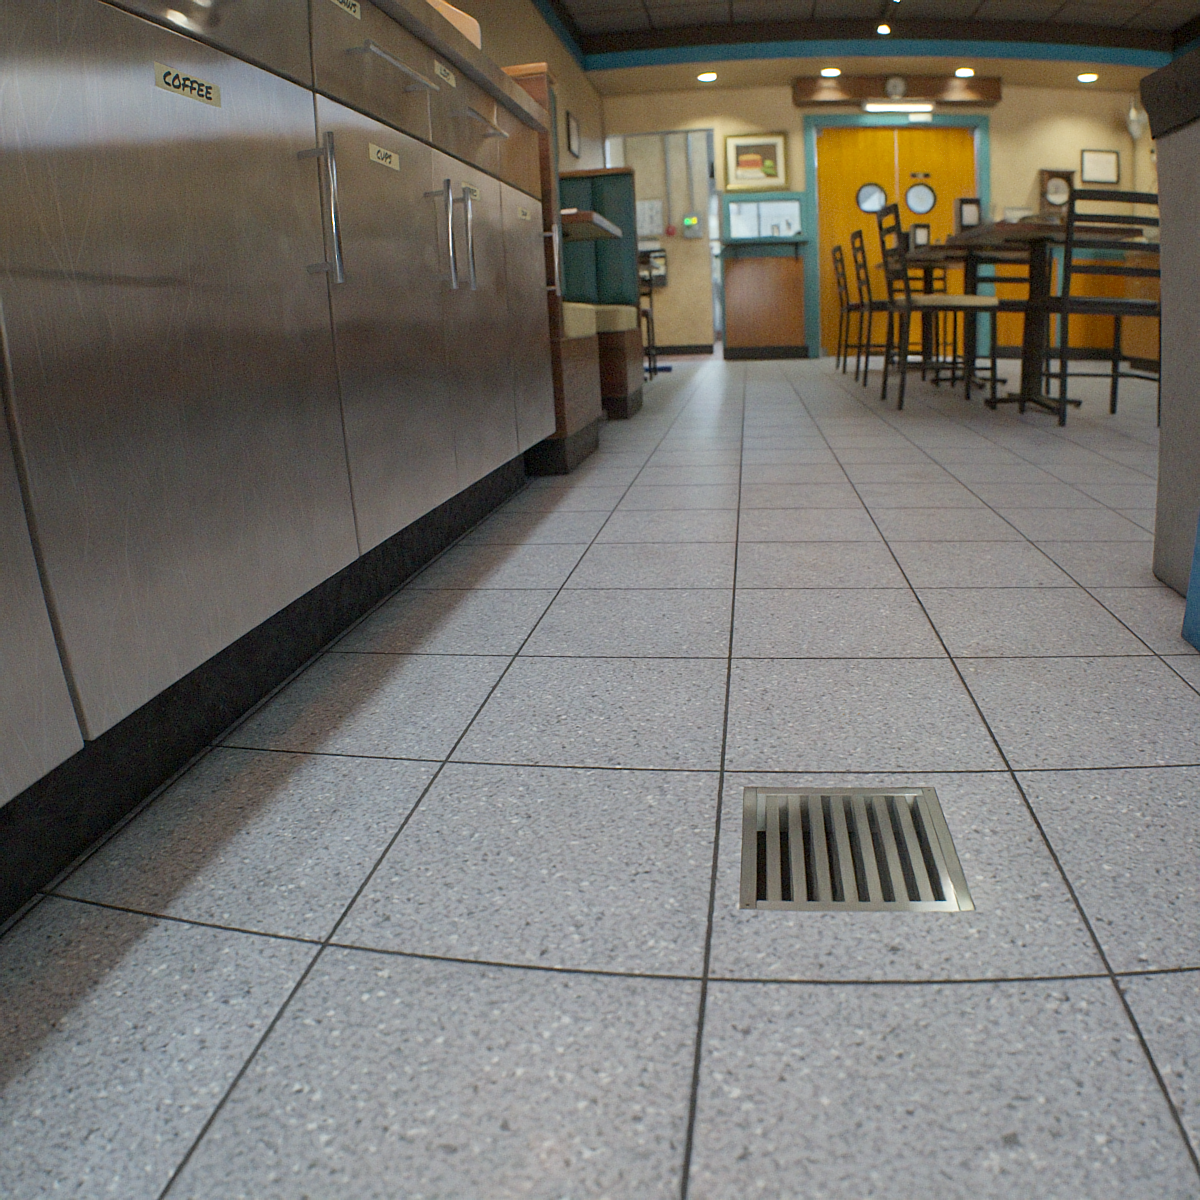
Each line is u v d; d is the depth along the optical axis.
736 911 0.576
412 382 1.192
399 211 1.121
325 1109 0.417
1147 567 1.259
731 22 5.735
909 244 5.023
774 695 0.910
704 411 3.547
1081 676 0.898
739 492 1.929
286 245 0.834
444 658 1.059
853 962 0.516
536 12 4.603
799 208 6.857
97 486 0.578
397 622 1.197
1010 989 0.476
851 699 0.888
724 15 5.579
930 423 2.965
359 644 1.119
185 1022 0.475
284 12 0.781
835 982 0.501
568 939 0.557
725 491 1.947
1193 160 0.945
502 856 0.654
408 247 1.159
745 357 7.309
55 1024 0.462
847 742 0.800
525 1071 0.446
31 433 0.509
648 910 0.583
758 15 5.579
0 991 0.485
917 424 2.946
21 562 0.504
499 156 1.581
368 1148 0.393
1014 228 2.880
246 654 0.929
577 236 3.014
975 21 5.466
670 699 0.915
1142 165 6.114
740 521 1.665
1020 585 1.210
